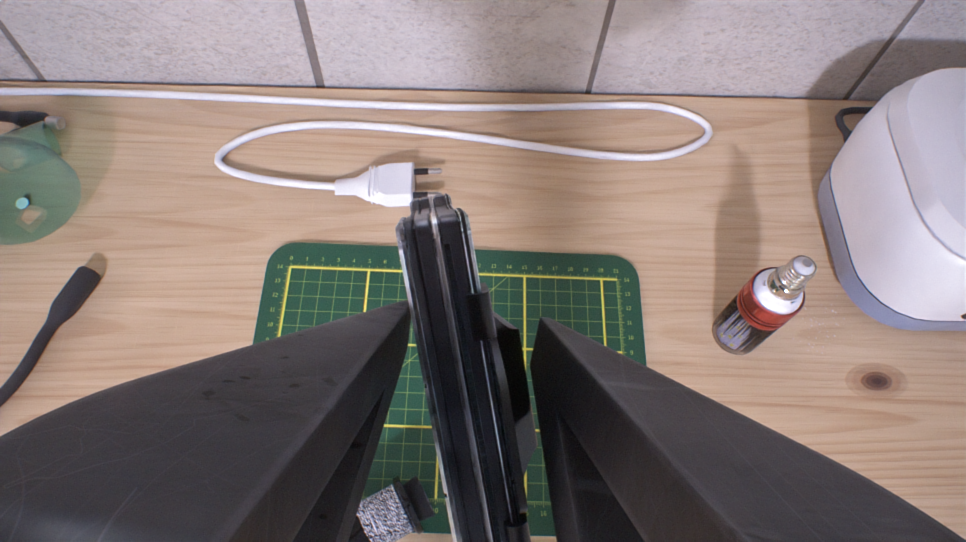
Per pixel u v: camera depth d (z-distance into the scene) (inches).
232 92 19.59
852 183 16.61
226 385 2.50
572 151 19.04
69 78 19.66
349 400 2.82
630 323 16.92
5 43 18.43
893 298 15.88
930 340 17.25
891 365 16.90
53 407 15.45
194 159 18.53
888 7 17.73
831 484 2.36
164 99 19.36
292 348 3.05
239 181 18.30
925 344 17.19
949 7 17.76
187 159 18.52
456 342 3.63
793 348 16.97
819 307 17.50
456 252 3.56
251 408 2.34
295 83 19.99
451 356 3.64
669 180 18.99
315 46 18.71
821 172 19.37
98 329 16.31
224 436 2.11
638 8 17.65
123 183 18.10
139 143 18.67
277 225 17.77
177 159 18.51
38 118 18.25
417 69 19.53
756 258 18.04
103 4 17.30
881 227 15.46
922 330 16.90
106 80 19.76
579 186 18.76
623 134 19.61
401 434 15.45
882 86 20.44
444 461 3.73
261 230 17.68
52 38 18.29
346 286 16.98
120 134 18.77
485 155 19.06
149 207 17.82
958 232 13.85
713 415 2.93
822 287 17.76
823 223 18.62
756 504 2.16
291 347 3.06
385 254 17.42
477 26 18.12
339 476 3.40
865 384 16.63
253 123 19.15
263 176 18.00
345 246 17.47
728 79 20.08
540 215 18.29
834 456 15.84
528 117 19.71
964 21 18.19
